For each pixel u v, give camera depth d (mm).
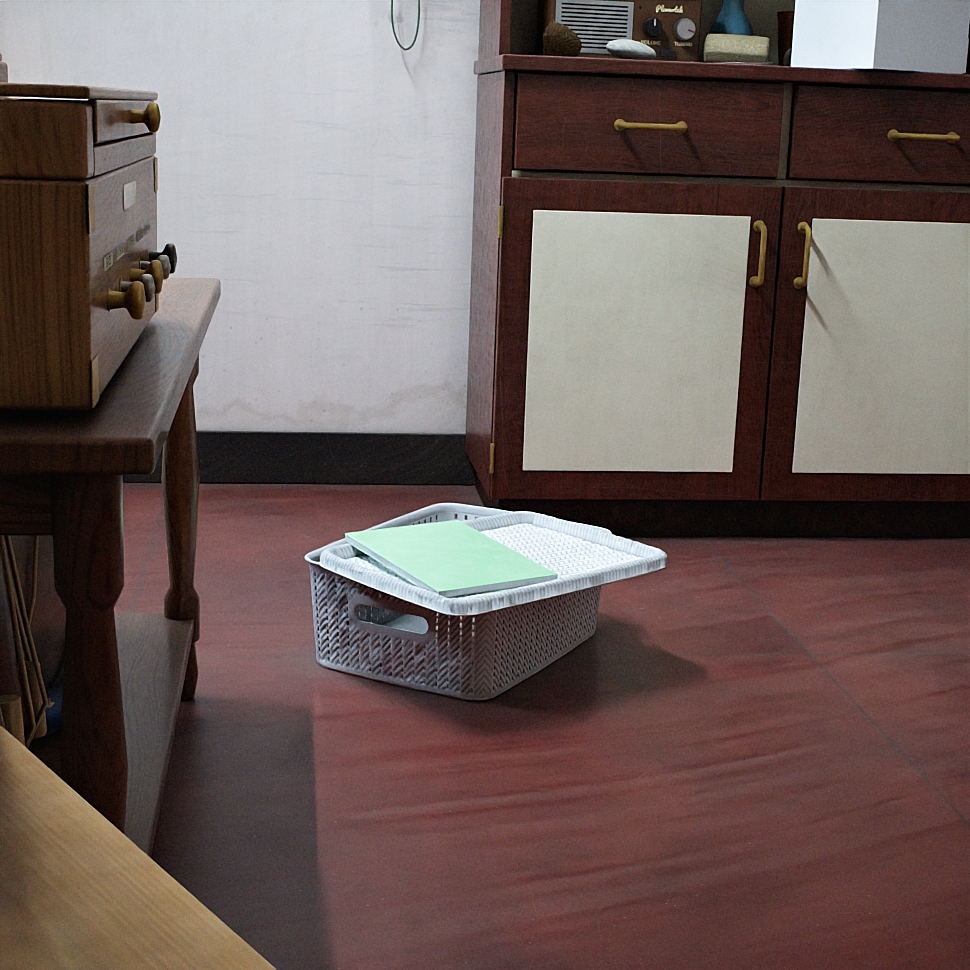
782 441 2663
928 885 1501
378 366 2970
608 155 2517
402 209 2908
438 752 1771
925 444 2693
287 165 2865
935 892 1488
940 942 1396
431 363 2981
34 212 956
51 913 446
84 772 1019
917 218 2601
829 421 2663
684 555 2605
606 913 1427
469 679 1918
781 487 2681
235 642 2106
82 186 956
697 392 2623
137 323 1273
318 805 1625
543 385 2589
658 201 2543
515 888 1467
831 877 1510
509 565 1937
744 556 2612
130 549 2520
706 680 2029
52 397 983
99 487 980
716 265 2578
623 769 1743
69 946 429
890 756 1806
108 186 1064
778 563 2578
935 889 1494
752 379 2631
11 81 2775
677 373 2612
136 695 1622
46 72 2778
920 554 2664
